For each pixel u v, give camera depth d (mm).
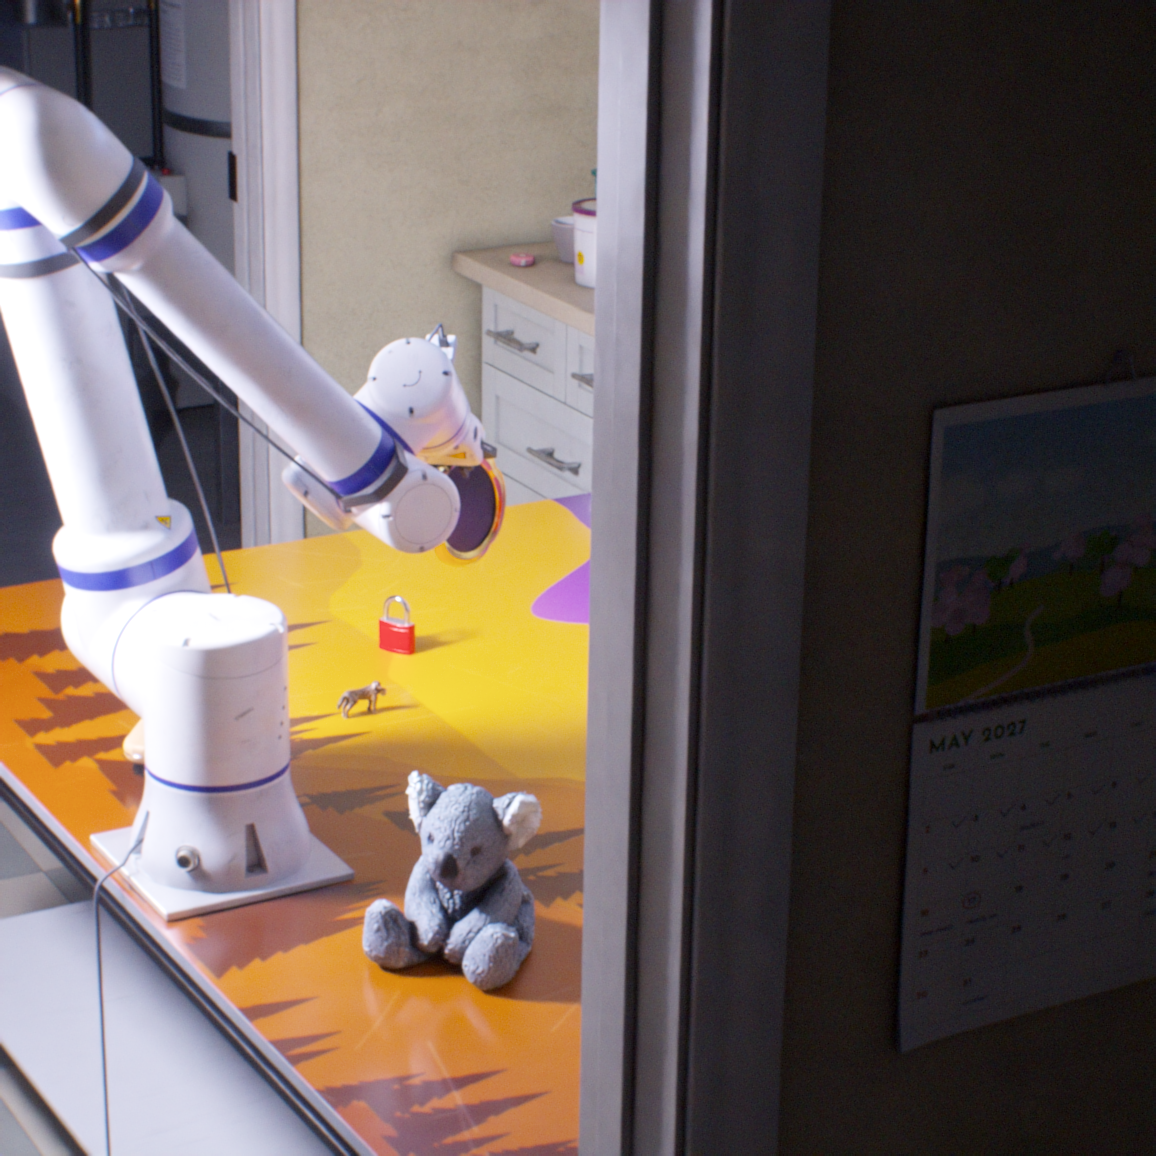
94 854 3192
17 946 4071
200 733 3042
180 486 6833
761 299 1584
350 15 5034
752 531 1631
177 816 3082
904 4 1583
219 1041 3824
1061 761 1818
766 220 1569
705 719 1661
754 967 1729
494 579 4075
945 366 1677
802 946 1763
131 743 3378
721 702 1659
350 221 5160
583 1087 1861
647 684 1700
